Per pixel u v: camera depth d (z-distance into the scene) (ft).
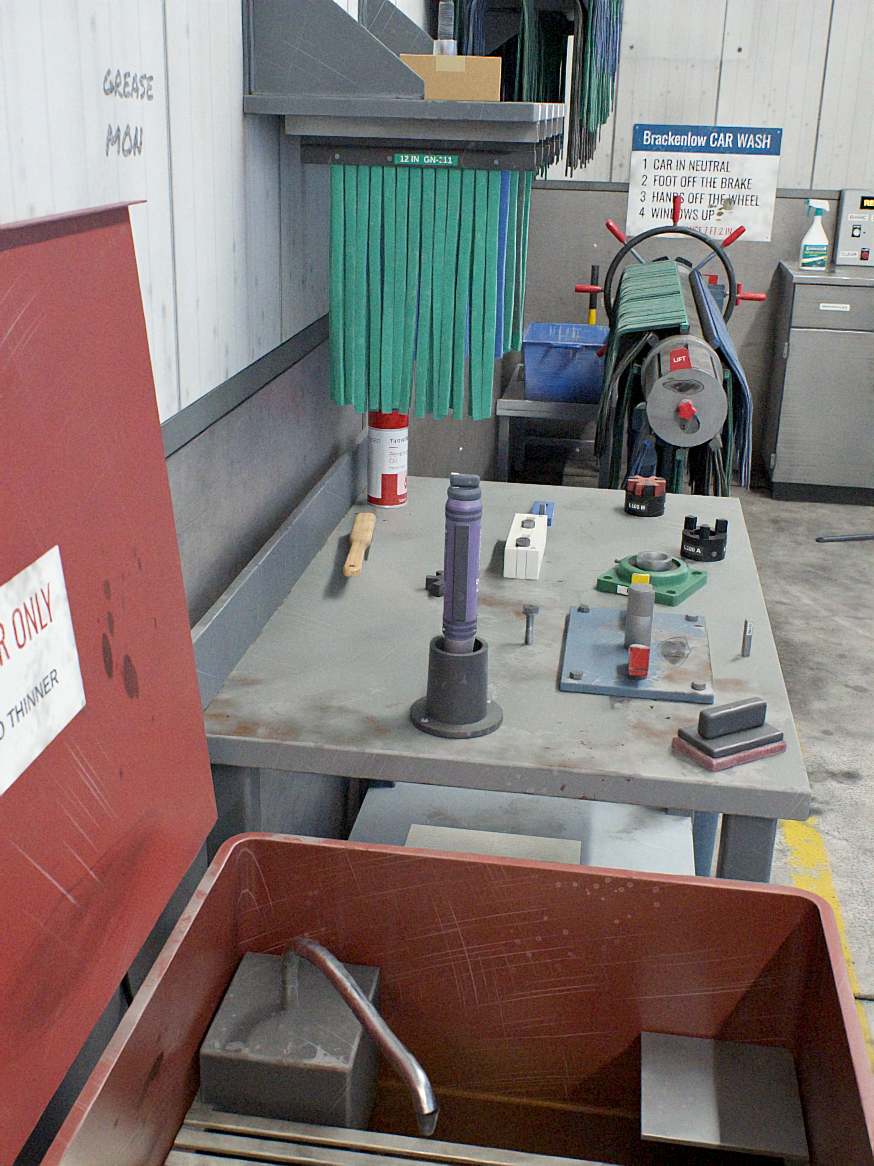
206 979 3.721
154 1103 3.336
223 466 4.996
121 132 3.770
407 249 5.268
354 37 4.806
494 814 7.703
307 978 3.897
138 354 3.466
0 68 3.033
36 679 2.848
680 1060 3.845
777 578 14.810
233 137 4.813
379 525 6.644
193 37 4.308
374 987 3.872
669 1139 3.559
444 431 11.308
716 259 18.236
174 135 4.201
